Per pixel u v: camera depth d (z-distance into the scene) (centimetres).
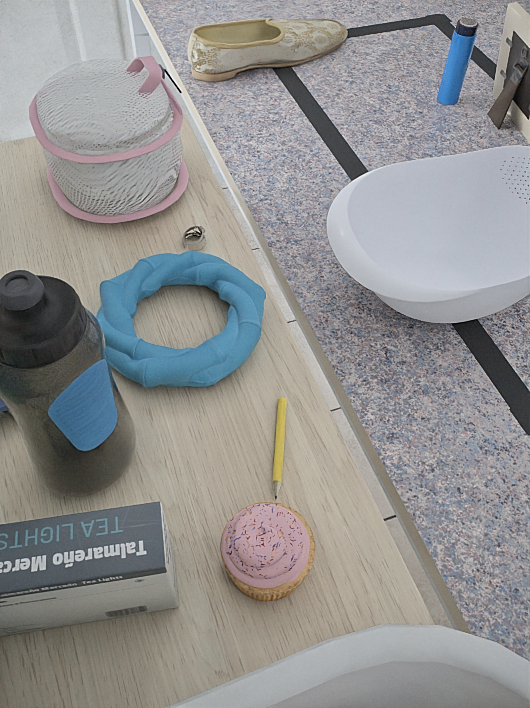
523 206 73.5
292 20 102.5
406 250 77.3
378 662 22.6
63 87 59.4
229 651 40.2
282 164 87.8
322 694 23.4
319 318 71.2
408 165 72.6
